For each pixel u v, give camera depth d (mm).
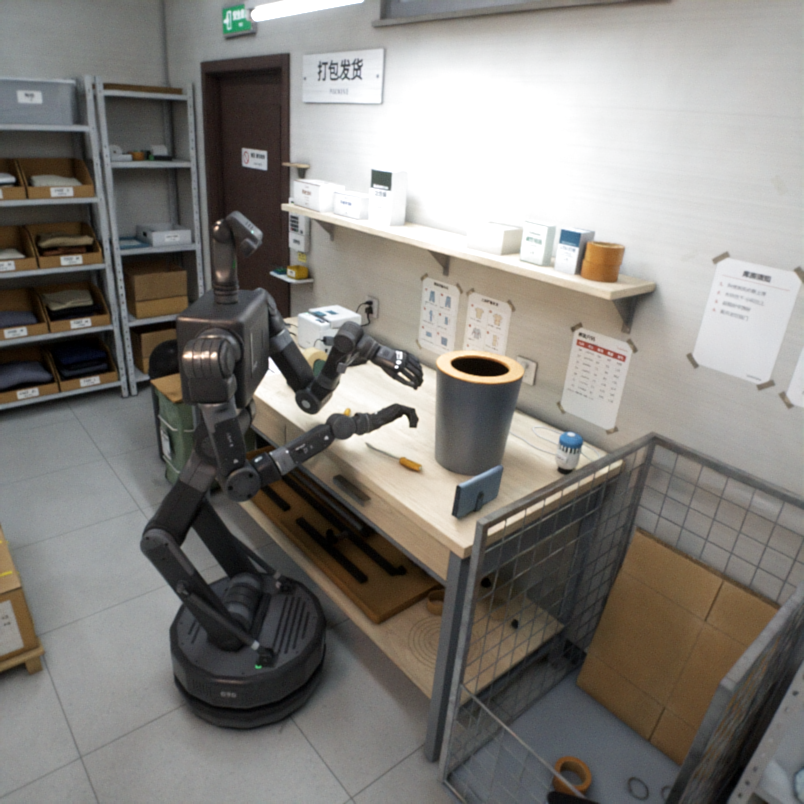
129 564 2577
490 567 1620
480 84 1994
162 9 3727
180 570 1745
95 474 3193
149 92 3499
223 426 1417
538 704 1908
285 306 3321
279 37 2822
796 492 1518
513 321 2122
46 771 1719
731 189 1477
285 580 2147
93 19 3506
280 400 2108
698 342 1632
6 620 1919
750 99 1395
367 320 2787
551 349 2023
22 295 3790
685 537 1793
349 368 2429
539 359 2072
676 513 1799
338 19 2468
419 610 2161
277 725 1934
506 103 1933
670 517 1817
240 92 3351
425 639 2037
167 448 2985
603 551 2042
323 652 2092
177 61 3735
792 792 1278
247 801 1698
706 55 1445
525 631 2100
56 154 3651
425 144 2253
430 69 2147
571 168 1809
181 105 3826
